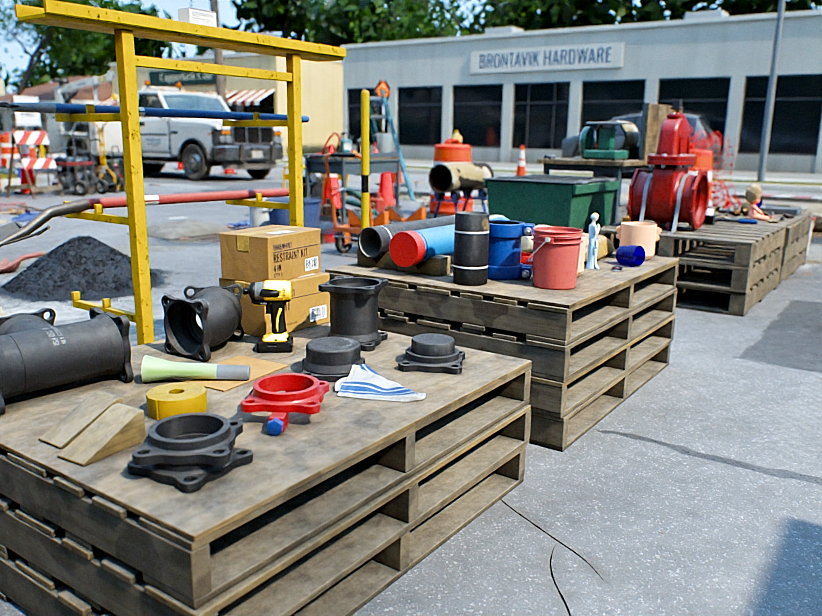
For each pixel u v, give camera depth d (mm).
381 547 1606
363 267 2917
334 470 1449
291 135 2826
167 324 2130
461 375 1990
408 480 1670
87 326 1827
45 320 1915
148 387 1856
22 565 1530
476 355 2177
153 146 17188
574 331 2454
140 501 1278
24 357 1686
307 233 2429
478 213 2626
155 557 1238
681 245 4660
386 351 2203
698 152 7698
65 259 4743
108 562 1331
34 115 11555
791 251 5568
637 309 2873
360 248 2888
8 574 1567
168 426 1439
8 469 1497
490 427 1986
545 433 2445
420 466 1715
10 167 11462
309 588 1440
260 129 16809
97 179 12920
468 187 7479
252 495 1306
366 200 3522
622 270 2943
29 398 1765
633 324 3067
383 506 1723
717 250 4861
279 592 1426
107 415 1516
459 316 2547
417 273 2805
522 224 2684
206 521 1215
